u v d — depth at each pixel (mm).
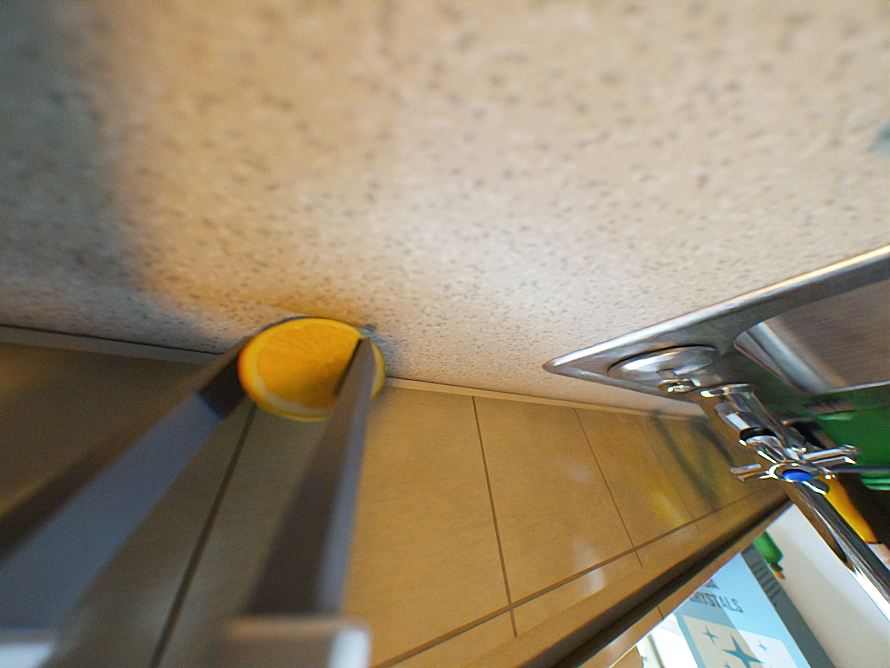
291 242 82
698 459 437
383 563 133
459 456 194
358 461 75
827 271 111
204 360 141
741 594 359
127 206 68
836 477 262
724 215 84
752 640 341
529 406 274
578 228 84
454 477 182
